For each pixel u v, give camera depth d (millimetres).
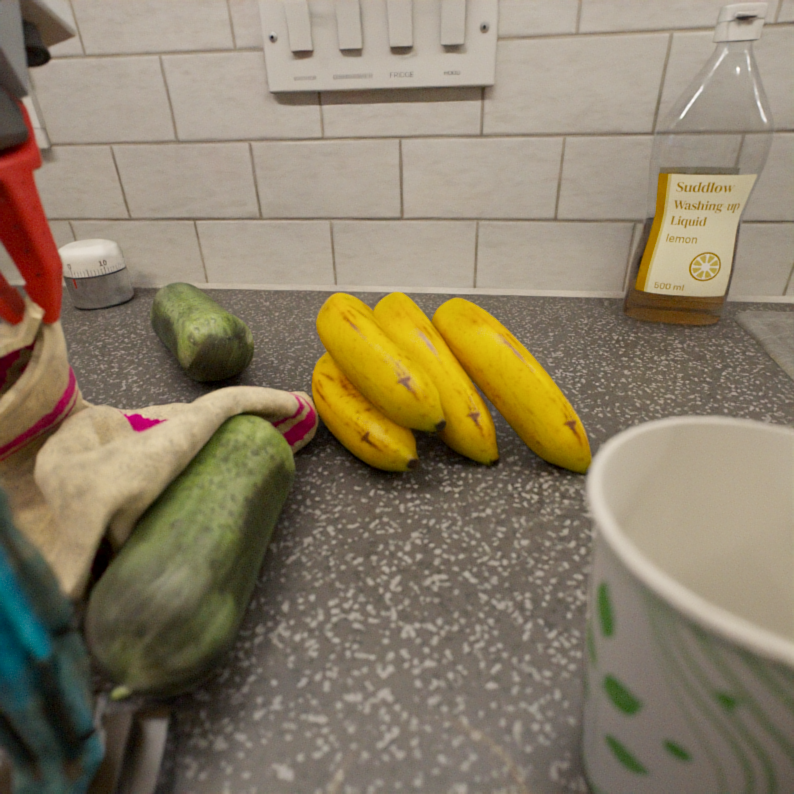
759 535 161
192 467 243
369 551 266
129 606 182
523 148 502
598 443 337
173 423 236
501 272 564
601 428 351
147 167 564
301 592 245
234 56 500
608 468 144
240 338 402
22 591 121
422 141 512
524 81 475
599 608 137
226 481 237
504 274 565
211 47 499
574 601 237
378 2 455
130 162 564
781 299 533
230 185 561
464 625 228
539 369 309
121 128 548
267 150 537
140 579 188
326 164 536
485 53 462
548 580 247
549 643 219
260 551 236
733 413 362
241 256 599
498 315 523
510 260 557
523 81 475
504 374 310
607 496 149
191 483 232
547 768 180
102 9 497
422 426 291
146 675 181
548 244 543
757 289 534
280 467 270
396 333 337
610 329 487
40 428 275
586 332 483
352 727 193
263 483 254
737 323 491
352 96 502
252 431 268
